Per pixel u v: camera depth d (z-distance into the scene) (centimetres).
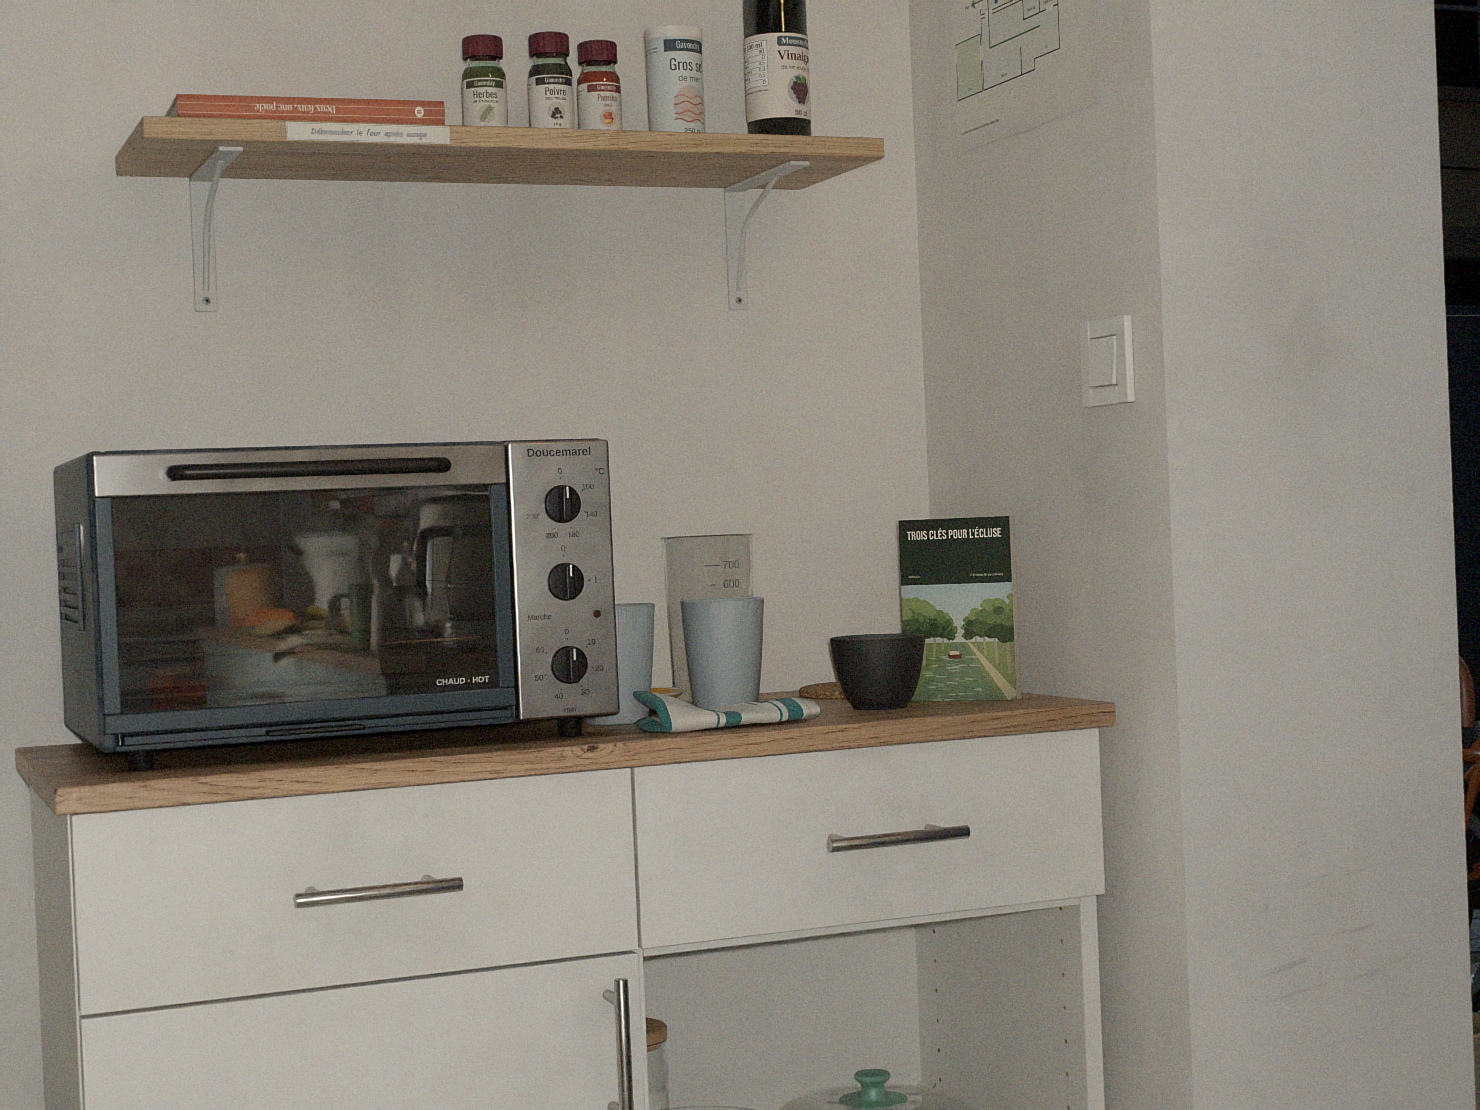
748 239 238.1
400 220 223.7
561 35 214.8
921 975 241.1
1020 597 228.1
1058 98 216.5
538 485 190.8
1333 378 208.7
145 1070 174.8
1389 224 211.2
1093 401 211.4
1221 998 203.7
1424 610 212.6
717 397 236.7
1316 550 207.9
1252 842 205.1
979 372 234.1
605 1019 189.3
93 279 212.3
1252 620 205.2
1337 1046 208.6
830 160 221.3
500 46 215.5
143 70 214.2
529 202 228.8
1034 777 205.3
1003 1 225.7
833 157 219.6
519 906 186.5
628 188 233.0
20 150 209.9
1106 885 214.9
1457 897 214.0
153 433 214.4
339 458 184.3
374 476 185.4
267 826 178.5
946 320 240.4
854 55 243.0
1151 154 202.1
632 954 190.3
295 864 179.3
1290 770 206.7
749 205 238.2
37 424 210.3
